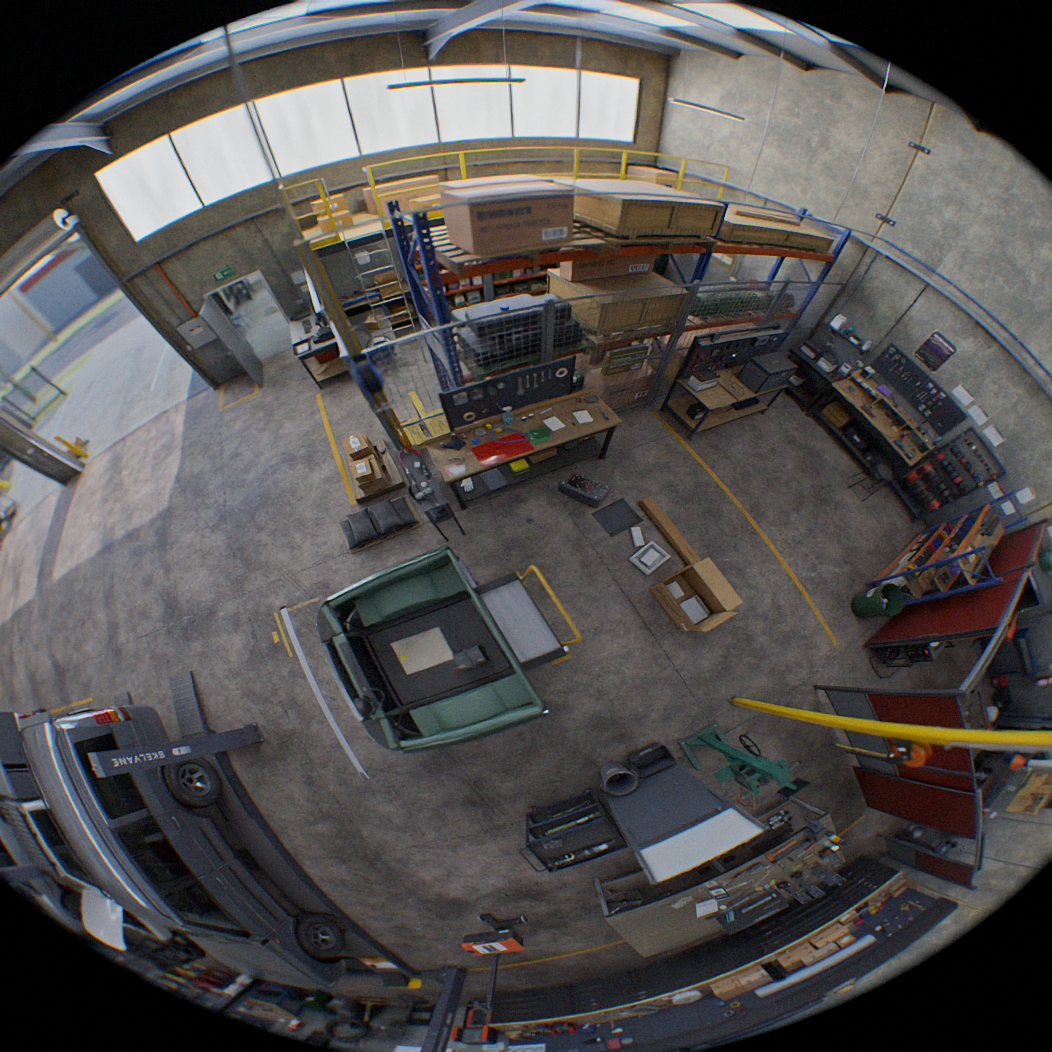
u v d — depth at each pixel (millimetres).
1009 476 2333
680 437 4695
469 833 2711
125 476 4839
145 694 3237
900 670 3143
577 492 4018
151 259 2684
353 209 3666
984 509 2557
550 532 4161
